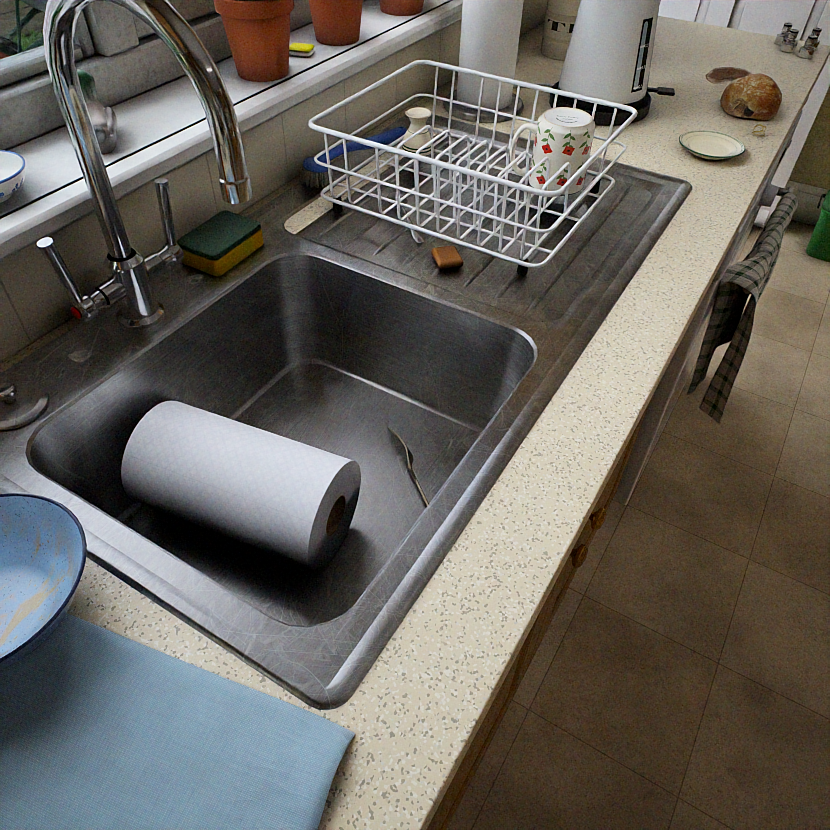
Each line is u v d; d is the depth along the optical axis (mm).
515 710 1379
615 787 1281
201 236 854
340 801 441
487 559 570
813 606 1554
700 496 1772
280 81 942
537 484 628
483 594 547
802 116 2416
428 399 930
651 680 1427
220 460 707
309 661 503
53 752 457
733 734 1353
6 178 666
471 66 1161
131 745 461
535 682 1420
